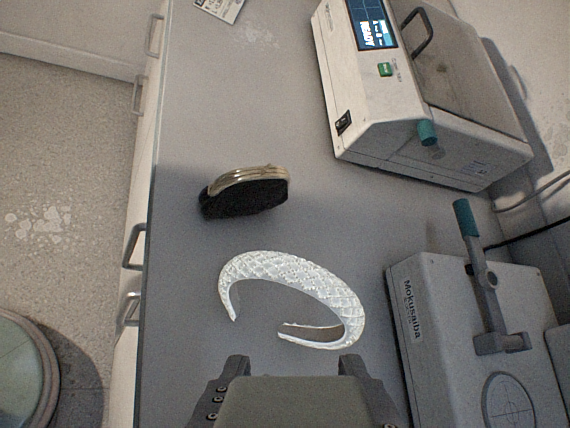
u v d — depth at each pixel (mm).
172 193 451
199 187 471
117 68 1535
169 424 347
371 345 482
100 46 1451
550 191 666
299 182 547
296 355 432
